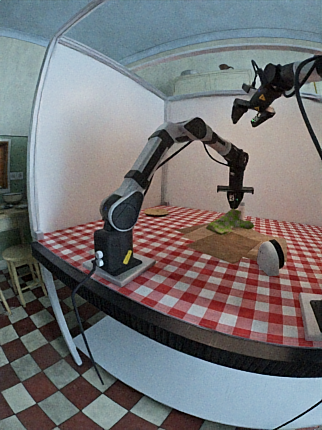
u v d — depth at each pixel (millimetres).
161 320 253
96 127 740
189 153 1193
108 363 590
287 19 782
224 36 1403
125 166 955
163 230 725
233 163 593
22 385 406
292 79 256
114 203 352
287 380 395
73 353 657
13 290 1195
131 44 1750
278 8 683
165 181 1296
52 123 551
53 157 588
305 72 209
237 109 442
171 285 351
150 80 2028
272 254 357
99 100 718
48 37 1245
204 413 343
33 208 520
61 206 651
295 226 812
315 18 537
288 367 137
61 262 408
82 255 457
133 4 991
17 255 1053
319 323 167
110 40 1614
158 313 269
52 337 849
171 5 1016
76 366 681
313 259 421
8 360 520
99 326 824
